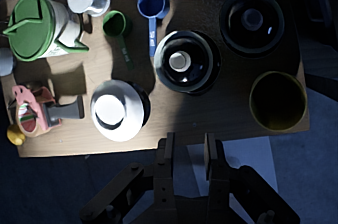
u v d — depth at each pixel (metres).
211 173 0.162
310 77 0.527
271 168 1.261
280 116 0.379
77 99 0.514
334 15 0.292
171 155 0.181
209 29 0.430
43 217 2.096
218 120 0.460
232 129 0.454
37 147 0.656
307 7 0.491
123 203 0.154
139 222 0.129
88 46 0.526
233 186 0.166
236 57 0.424
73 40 0.502
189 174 1.455
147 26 0.470
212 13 0.422
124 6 0.477
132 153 1.564
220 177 0.158
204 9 0.425
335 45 0.430
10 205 2.302
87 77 0.543
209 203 0.133
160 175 0.162
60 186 1.889
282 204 0.134
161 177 0.160
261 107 0.423
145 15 0.429
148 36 0.474
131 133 0.434
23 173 2.055
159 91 0.490
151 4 0.453
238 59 0.424
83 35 0.525
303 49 0.653
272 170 1.261
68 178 1.830
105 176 1.685
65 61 0.557
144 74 0.493
